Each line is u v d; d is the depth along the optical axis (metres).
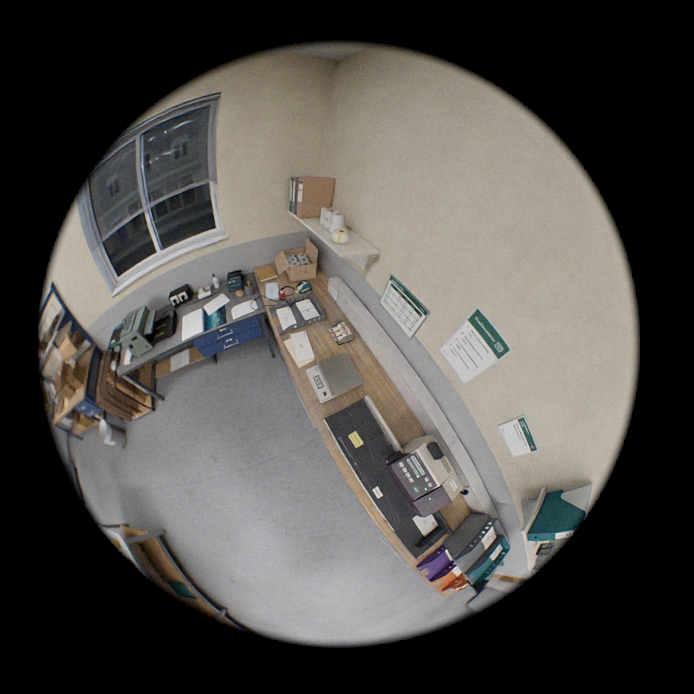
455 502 0.625
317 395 0.938
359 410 0.868
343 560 0.767
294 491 1.181
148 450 0.917
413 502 0.551
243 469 1.202
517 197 0.206
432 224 0.562
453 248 0.534
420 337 0.881
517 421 0.429
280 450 1.385
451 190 0.404
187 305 1.224
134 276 0.758
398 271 0.853
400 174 0.539
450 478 0.566
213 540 0.619
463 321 0.619
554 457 0.210
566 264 0.155
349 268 1.246
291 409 1.630
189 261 1.085
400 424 0.919
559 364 0.252
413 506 0.556
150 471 0.784
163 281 1.019
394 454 0.721
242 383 1.683
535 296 0.305
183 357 1.502
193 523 0.659
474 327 0.572
